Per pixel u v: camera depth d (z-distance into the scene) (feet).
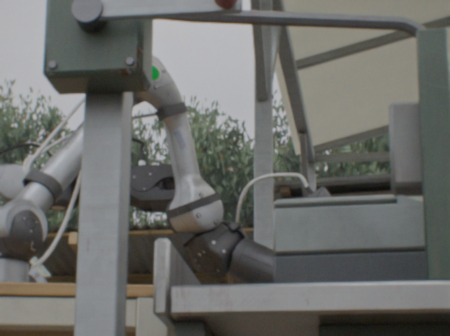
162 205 7.031
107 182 4.461
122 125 4.525
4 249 5.471
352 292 4.488
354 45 13.990
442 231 4.524
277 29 12.128
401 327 4.647
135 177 6.975
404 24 4.941
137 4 4.338
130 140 4.649
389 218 5.234
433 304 4.434
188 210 6.211
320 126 16.402
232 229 6.337
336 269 5.212
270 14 4.909
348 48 13.989
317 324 4.695
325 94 15.350
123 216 4.480
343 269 5.207
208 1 4.302
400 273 5.155
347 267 5.206
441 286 4.449
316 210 5.306
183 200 6.271
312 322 4.657
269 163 10.439
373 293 4.476
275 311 4.510
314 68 14.486
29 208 5.555
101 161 4.489
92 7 4.344
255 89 10.659
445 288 4.445
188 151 6.346
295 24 4.924
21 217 5.493
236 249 6.268
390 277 5.158
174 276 4.720
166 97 6.288
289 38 12.954
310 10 12.996
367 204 5.284
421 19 13.918
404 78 15.519
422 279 5.130
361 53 14.398
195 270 26.298
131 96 4.696
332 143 16.914
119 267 4.385
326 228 5.274
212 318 4.603
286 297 4.517
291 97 14.488
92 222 4.424
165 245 4.641
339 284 4.506
